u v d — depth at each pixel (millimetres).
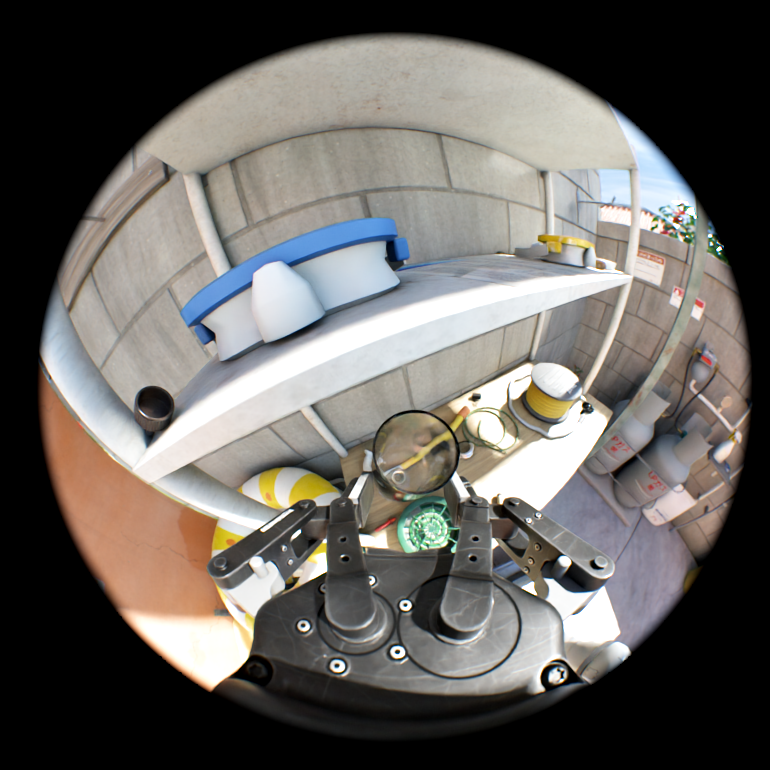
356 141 134
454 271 141
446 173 213
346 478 482
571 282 83
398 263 138
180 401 71
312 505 73
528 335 618
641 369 483
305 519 63
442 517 347
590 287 95
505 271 120
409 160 181
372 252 88
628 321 490
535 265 153
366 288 94
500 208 284
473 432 511
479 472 415
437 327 63
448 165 198
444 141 157
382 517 382
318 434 483
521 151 147
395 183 208
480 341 525
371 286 94
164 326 170
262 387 50
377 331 59
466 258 270
